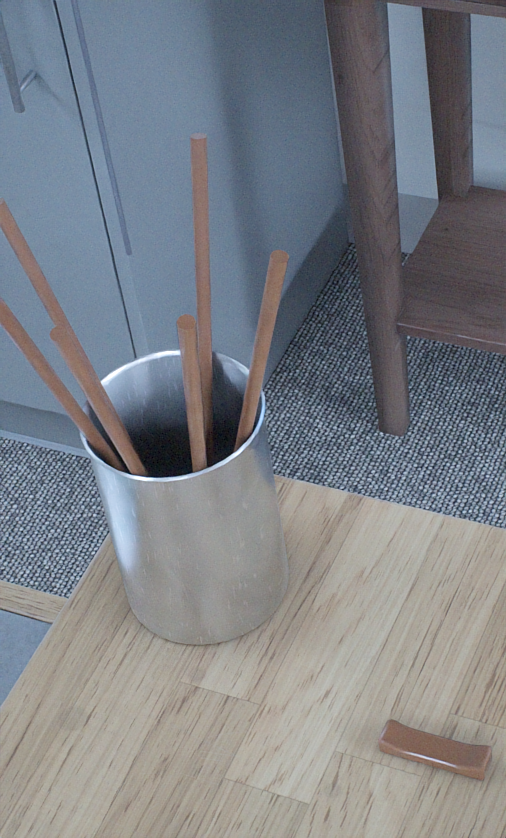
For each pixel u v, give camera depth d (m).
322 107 2.496
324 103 2.500
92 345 2.181
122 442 0.769
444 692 0.837
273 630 0.874
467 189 2.444
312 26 2.402
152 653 0.873
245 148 2.283
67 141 1.952
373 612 0.874
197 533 0.814
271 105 2.331
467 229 2.390
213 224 2.242
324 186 2.568
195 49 2.091
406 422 2.420
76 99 1.905
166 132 2.067
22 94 1.929
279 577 0.873
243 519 0.822
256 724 0.837
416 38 2.418
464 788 0.799
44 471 2.451
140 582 0.852
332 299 2.628
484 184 2.547
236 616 0.861
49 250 2.090
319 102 2.482
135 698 0.855
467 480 2.349
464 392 2.462
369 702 0.838
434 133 2.380
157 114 2.037
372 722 0.830
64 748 0.840
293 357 2.551
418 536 0.905
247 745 0.829
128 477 0.791
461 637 0.858
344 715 0.834
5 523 2.392
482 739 0.816
